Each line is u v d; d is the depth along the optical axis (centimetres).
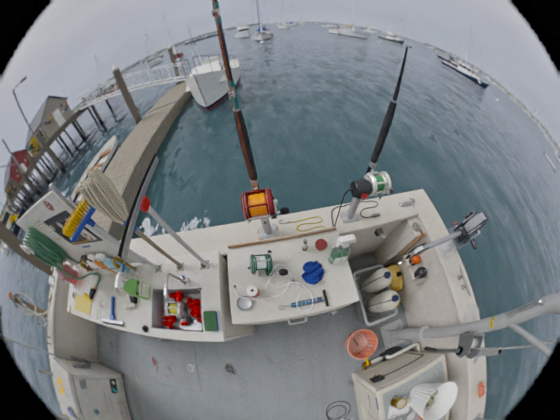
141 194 49.0
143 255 109.5
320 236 104.1
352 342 129.1
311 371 117.4
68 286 105.2
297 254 98.9
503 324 23.9
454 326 57.5
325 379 111.0
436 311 93.2
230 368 121.1
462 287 75.6
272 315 80.6
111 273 90.1
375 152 71.2
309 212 122.5
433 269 102.2
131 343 124.2
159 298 91.0
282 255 99.1
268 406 97.0
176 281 91.0
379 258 166.0
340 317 145.2
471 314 63.1
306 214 121.7
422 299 112.6
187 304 91.4
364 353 113.8
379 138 65.2
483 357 38.7
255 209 71.1
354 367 114.3
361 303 128.7
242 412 92.0
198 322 85.4
